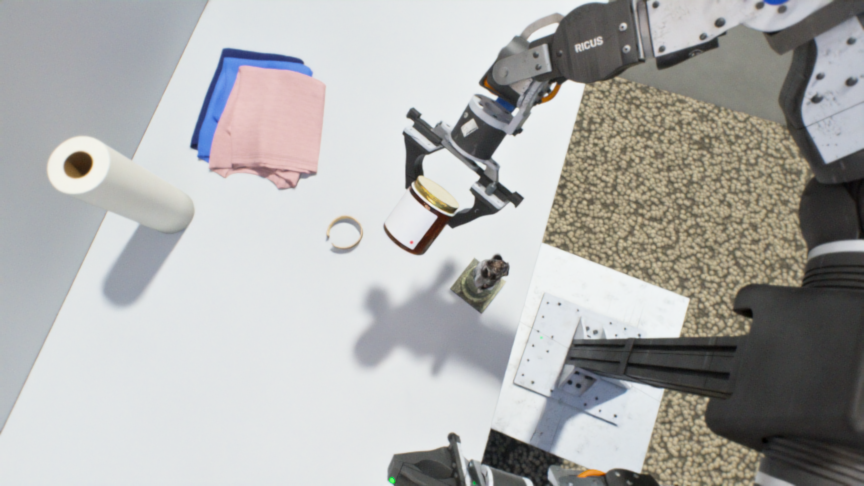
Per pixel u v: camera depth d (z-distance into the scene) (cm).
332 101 89.1
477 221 84.4
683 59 38.3
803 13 33.5
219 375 78.7
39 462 75.8
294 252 83.1
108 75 76.0
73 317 80.6
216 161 85.0
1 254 67.5
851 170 37.0
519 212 84.8
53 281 77.8
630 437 101.5
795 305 38.0
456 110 88.9
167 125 88.0
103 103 76.7
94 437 76.6
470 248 83.4
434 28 92.5
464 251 83.2
